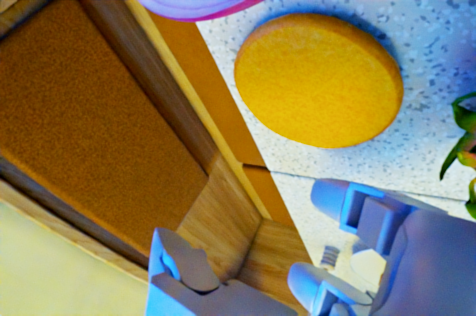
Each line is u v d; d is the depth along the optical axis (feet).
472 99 0.380
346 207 0.478
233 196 3.567
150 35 2.174
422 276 0.177
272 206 3.497
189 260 0.290
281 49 0.423
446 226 0.228
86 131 1.786
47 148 1.604
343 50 0.378
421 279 0.175
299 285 0.538
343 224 0.478
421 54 0.368
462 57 0.341
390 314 0.175
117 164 2.016
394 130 0.502
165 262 0.293
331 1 0.370
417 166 0.546
